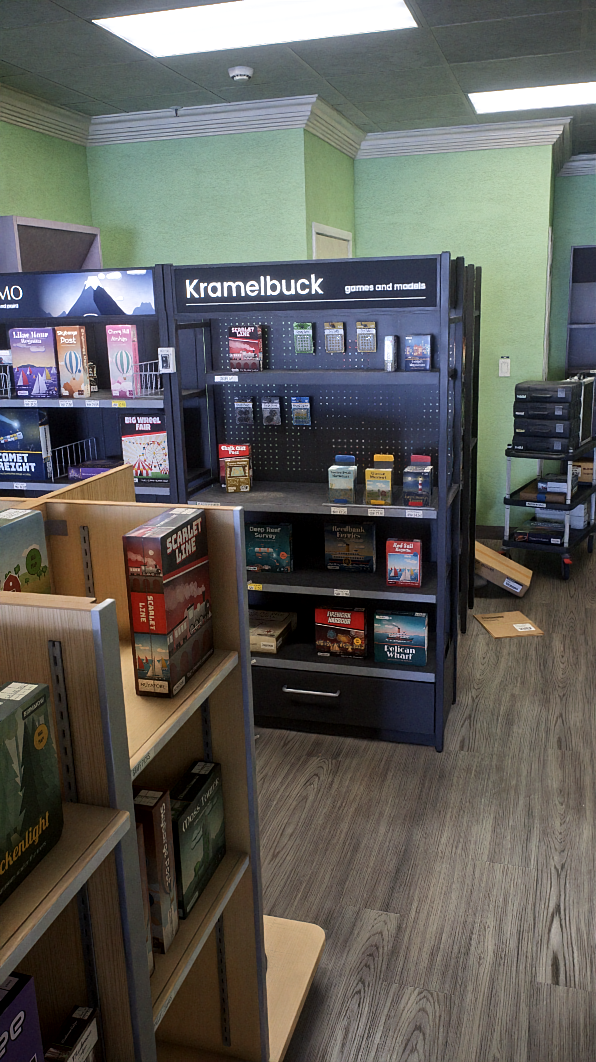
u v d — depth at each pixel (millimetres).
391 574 3263
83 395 3421
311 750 3361
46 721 998
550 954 2287
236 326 3415
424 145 5627
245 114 4709
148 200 5053
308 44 3647
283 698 3449
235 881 1630
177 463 3312
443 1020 2088
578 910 2447
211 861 1626
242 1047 1841
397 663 3332
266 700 3474
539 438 5225
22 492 4024
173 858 1460
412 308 2918
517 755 3281
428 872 2628
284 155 4770
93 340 3734
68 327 3363
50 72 3955
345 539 3431
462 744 3374
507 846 2741
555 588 5133
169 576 1373
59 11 3154
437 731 3294
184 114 4772
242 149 4825
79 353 3378
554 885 2554
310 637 3618
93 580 1643
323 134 5003
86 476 3526
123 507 1584
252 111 4691
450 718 3585
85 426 3853
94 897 1154
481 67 4090
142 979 1194
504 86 4476
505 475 6072
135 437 3414
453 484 3443
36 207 4635
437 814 2921
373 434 3492
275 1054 1859
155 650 1387
